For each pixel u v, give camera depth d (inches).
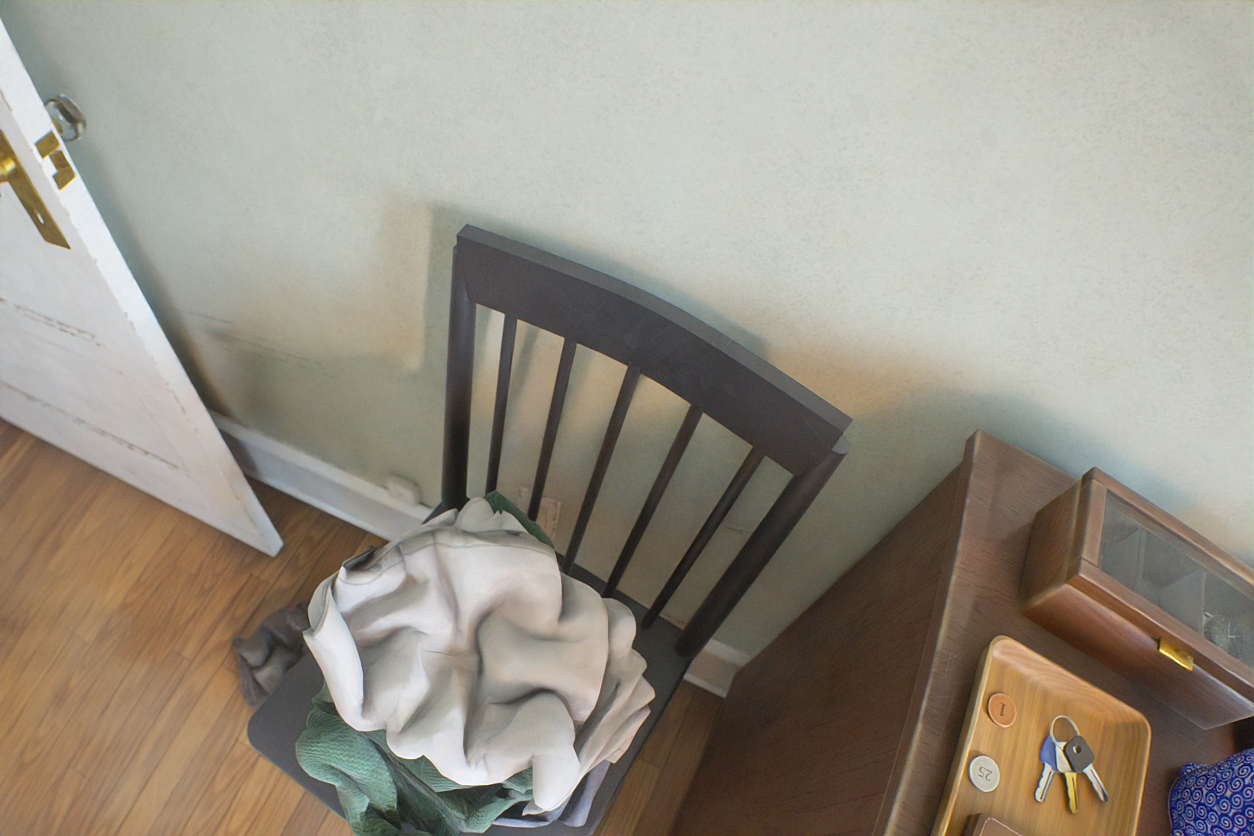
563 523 42.38
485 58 18.72
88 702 51.49
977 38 12.22
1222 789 13.79
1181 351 15.26
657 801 48.91
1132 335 15.83
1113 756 16.28
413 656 23.33
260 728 32.93
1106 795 15.62
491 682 23.87
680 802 48.86
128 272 29.33
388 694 22.81
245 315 38.24
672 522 36.60
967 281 17.57
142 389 37.80
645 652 34.44
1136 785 15.38
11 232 28.70
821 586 34.72
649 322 21.82
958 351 19.67
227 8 20.26
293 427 48.50
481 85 19.64
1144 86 10.98
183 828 47.95
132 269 39.10
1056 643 17.76
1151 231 13.38
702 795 39.55
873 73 14.17
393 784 26.05
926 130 14.68
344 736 24.85
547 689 24.48
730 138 17.66
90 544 56.88
